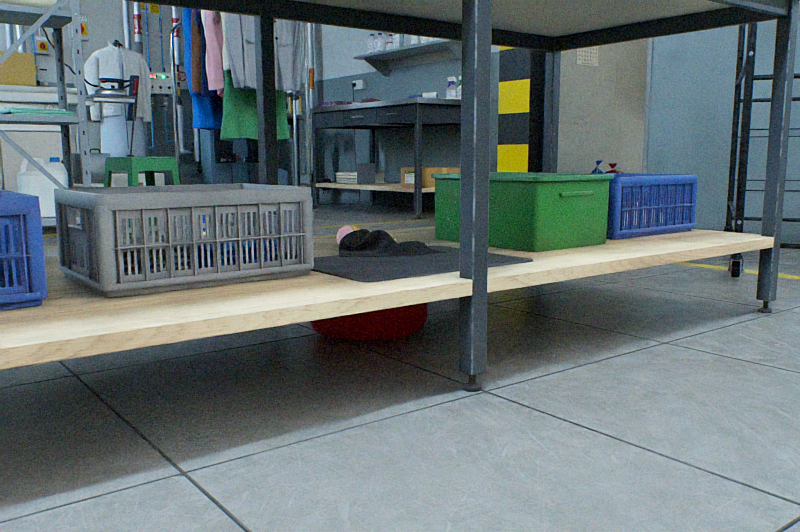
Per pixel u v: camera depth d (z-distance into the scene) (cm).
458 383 145.8
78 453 112.1
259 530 88.7
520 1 200.0
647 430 120.4
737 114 363.5
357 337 179.1
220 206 129.2
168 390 141.6
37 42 720.1
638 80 753.1
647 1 200.8
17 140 467.6
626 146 754.6
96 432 120.6
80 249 129.6
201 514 92.8
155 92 706.7
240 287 129.2
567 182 177.4
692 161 421.7
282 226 137.1
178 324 102.6
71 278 136.8
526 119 344.1
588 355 165.7
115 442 116.4
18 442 116.5
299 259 140.2
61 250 138.7
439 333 186.8
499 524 90.0
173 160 409.4
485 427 122.1
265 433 119.9
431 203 611.8
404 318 180.6
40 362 92.3
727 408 130.7
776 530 88.3
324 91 726.4
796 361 160.2
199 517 92.0
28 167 473.4
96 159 500.3
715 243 190.3
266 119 195.8
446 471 105.2
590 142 719.2
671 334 184.8
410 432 120.0
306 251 140.3
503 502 95.7
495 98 541.3
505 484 100.9
